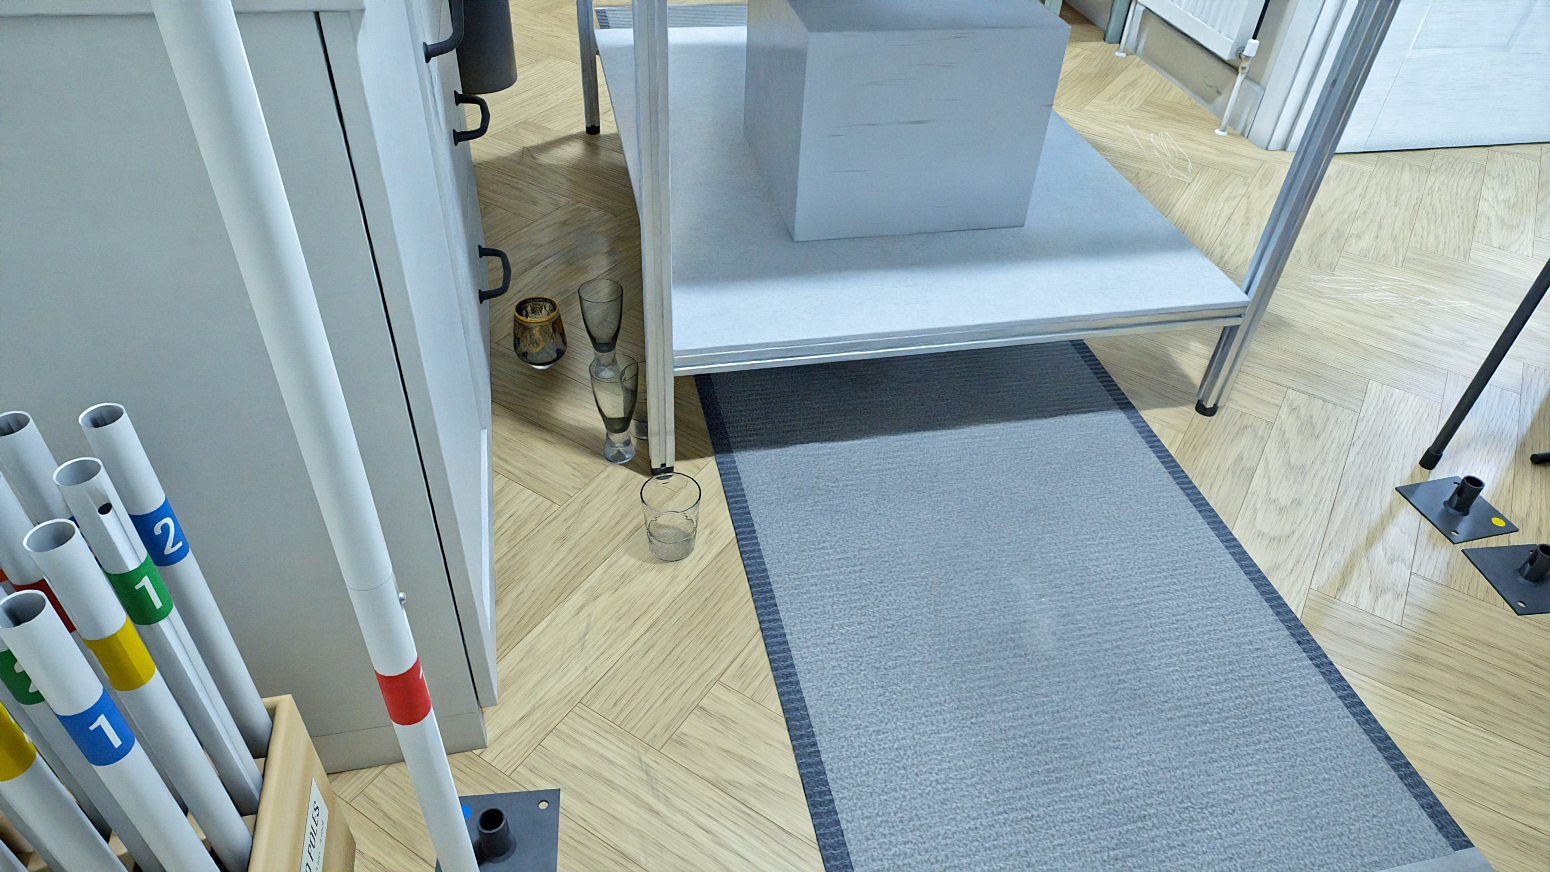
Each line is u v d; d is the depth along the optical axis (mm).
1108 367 1746
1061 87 2727
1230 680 1244
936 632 1275
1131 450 1570
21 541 600
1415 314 1937
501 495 1426
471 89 2461
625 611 1280
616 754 1126
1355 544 1447
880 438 1558
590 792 1090
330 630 949
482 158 2215
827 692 1197
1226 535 1439
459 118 1440
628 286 1856
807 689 1199
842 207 1537
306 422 461
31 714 617
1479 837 1108
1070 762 1144
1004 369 1714
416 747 634
